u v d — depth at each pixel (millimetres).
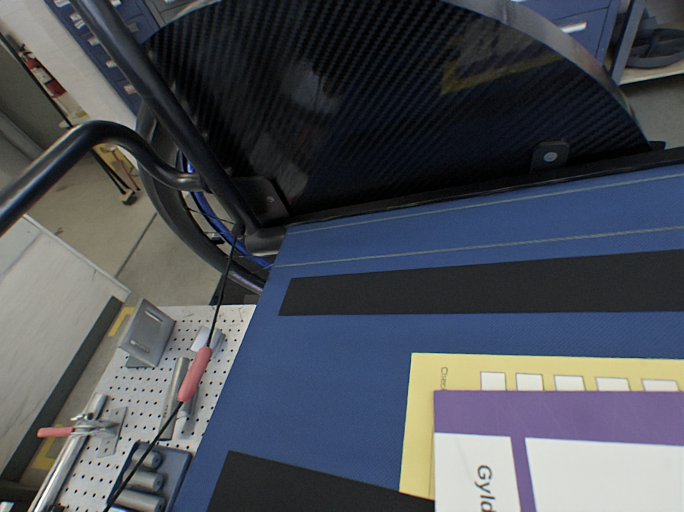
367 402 213
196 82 276
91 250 2792
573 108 228
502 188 265
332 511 184
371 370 225
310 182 336
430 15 204
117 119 2339
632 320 179
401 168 298
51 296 1877
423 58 224
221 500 214
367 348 236
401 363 219
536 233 234
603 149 245
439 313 228
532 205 249
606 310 186
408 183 310
